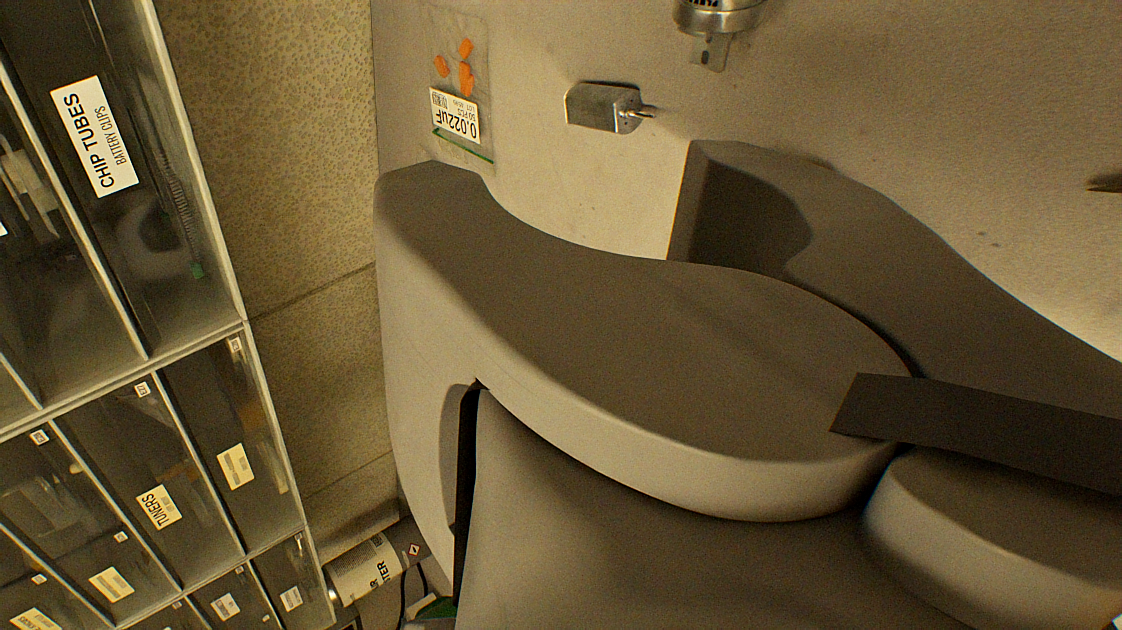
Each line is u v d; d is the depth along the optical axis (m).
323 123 0.546
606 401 0.087
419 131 0.502
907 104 0.210
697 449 0.079
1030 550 0.067
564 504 0.088
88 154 0.302
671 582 0.076
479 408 0.108
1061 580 0.066
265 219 0.580
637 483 0.087
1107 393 0.082
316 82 0.518
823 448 0.077
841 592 0.075
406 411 0.148
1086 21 0.183
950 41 0.197
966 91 0.199
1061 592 0.067
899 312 0.094
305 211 0.597
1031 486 0.072
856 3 0.210
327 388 0.796
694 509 0.083
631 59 0.298
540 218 0.410
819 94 0.230
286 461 0.553
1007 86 0.193
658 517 0.085
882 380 0.084
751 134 0.260
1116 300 0.200
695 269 0.108
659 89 0.291
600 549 0.082
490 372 0.102
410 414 0.145
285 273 0.636
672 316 0.099
